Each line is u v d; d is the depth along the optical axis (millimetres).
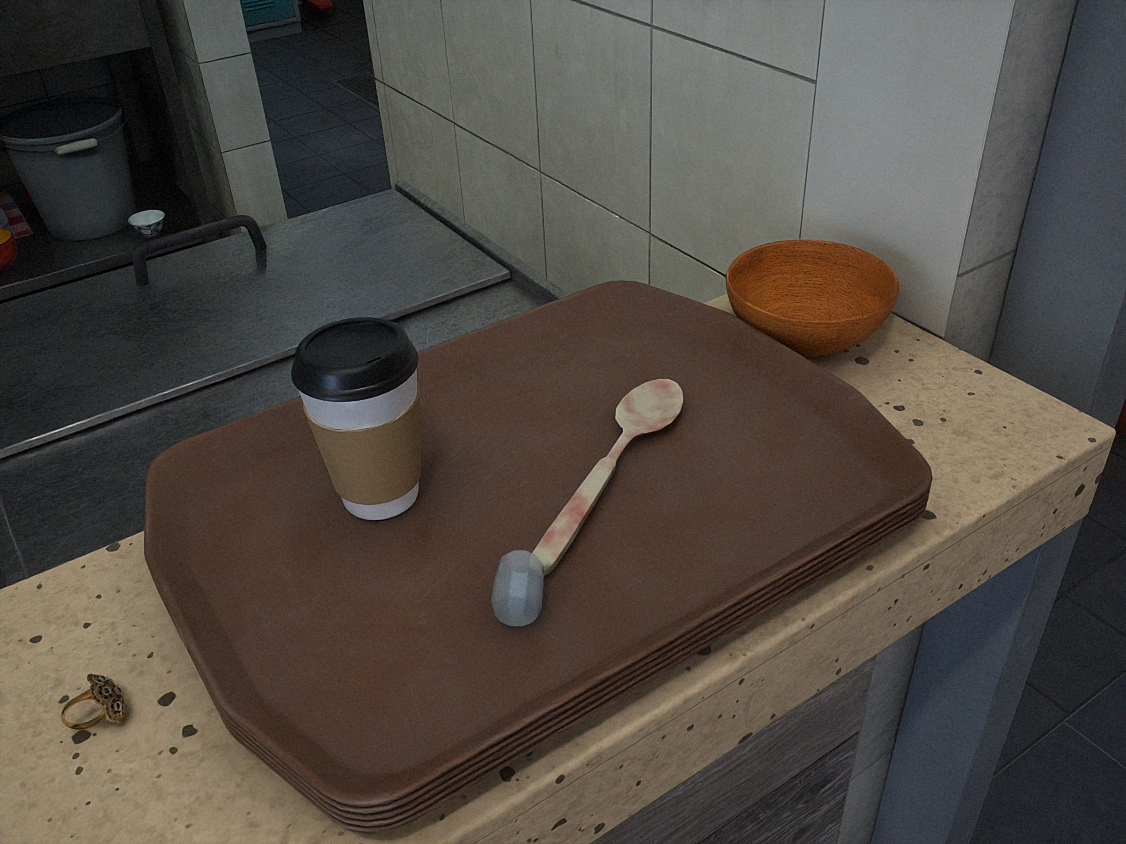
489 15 1122
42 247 2426
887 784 1142
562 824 496
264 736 446
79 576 589
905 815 1135
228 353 880
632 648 490
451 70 1244
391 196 1128
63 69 2679
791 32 768
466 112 1251
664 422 637
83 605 571
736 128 857
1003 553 648
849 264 763
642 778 519
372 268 994
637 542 559
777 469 604
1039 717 1490
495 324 717
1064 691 1525
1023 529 648
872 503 576
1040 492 635
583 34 990
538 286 947
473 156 1279
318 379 514
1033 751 1445
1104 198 679
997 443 652
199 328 916
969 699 975
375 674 493
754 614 516
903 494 563
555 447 629
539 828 485
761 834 1016
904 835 1151
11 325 934
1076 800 1382
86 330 921
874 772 1113
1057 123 687
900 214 745
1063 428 661
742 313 710
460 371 699
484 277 970
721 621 500
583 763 479
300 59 4196
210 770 481
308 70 4075
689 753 535
